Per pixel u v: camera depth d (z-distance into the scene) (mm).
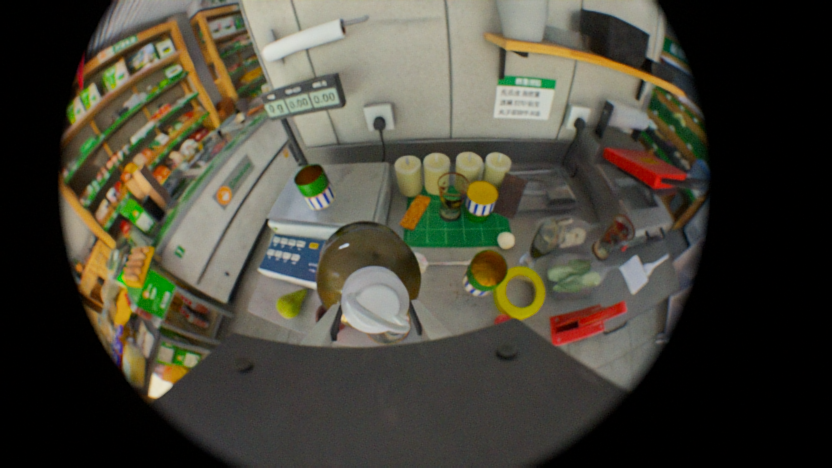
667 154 772
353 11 427
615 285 272
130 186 737
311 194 473
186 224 932
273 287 482
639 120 328
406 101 604
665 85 161
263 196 1702
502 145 623
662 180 188
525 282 380
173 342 541
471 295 396
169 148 1878
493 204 472
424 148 691
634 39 159
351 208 497
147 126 1496
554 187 531
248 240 1482
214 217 1169
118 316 394
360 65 540
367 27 457
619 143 390
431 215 575
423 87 562
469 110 586
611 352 453
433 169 558
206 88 2584
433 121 638
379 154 741
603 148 409
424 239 524
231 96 2970
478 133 637
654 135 948
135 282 463
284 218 509
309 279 436
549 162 625
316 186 466
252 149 1567
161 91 1684
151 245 724
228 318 1120
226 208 1286
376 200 502
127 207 735
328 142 766
